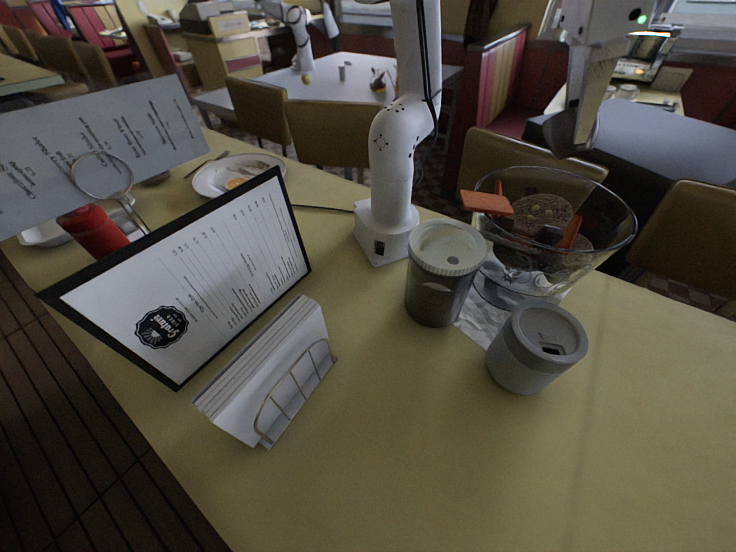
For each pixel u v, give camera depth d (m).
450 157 2.140
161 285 0.343
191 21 2.786
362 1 0.345
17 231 0.315
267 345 0.330
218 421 0.282
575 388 0.416
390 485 0.341
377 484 0.342
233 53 2.915
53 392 1.334
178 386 0.417
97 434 1.211
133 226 0.607
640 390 0.413
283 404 0.390
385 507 0.327
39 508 1.048
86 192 0.347
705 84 1.924
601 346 0.461
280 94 1.315
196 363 0.429
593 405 0.400
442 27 2.576
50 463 1.151
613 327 0.485
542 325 0.358
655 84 1.981
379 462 0.357
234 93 1.477
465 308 0.515
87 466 1.133
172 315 0.369
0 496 1.072
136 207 0.748
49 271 0.592
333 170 2.763
